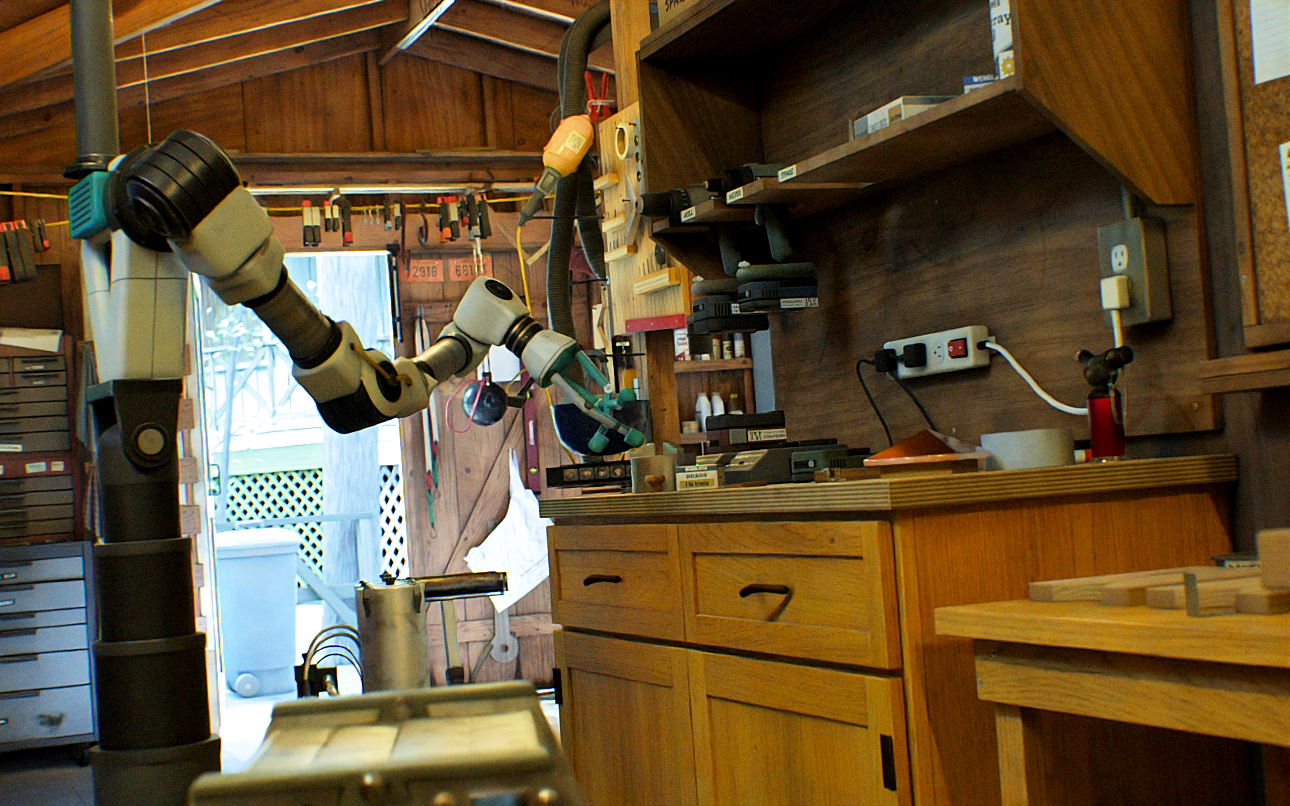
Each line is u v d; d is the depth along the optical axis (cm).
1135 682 177.6
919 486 211.0
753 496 242.7
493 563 848.0
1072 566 219.9
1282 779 213.6
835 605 224.4
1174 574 203.7
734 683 251.4
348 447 1102.7
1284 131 214.5
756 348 886.0
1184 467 224.0
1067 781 218.0
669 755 276.3
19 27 661.6
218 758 244.2
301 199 835.8
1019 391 267.1
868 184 292.4
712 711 260.6
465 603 855.1
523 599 865.1
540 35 814.1
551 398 875.7
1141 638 171.5
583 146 559.3
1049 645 190.7
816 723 230.8
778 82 333.1
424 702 144.6
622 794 295.6
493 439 864.5
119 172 235.4
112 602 240.1
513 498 855.9
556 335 282.2
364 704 144.2
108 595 240.5
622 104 565.5
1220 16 222.7
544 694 854.5
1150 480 222.1
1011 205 266.4
